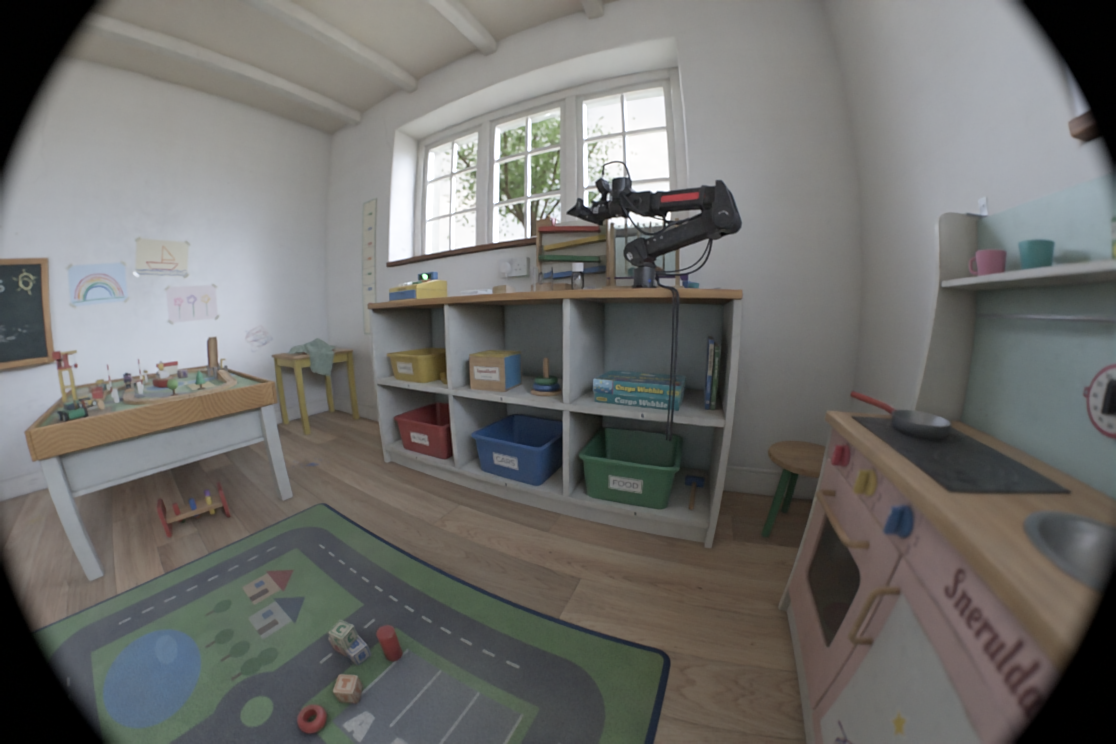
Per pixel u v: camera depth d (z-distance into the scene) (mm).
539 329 1432
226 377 1053
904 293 652
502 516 1088
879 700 194
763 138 963
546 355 1436
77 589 337
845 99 797
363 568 764
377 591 690
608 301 1131
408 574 768
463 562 844
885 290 751
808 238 966
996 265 286
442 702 434
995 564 122
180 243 1219
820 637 382
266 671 401
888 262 723
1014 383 284
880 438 386
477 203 1767
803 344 1031
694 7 934
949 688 120
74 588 334
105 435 486
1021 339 271
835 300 959
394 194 1782
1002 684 78
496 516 1087
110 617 331
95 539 516
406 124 1653
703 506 965
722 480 842
